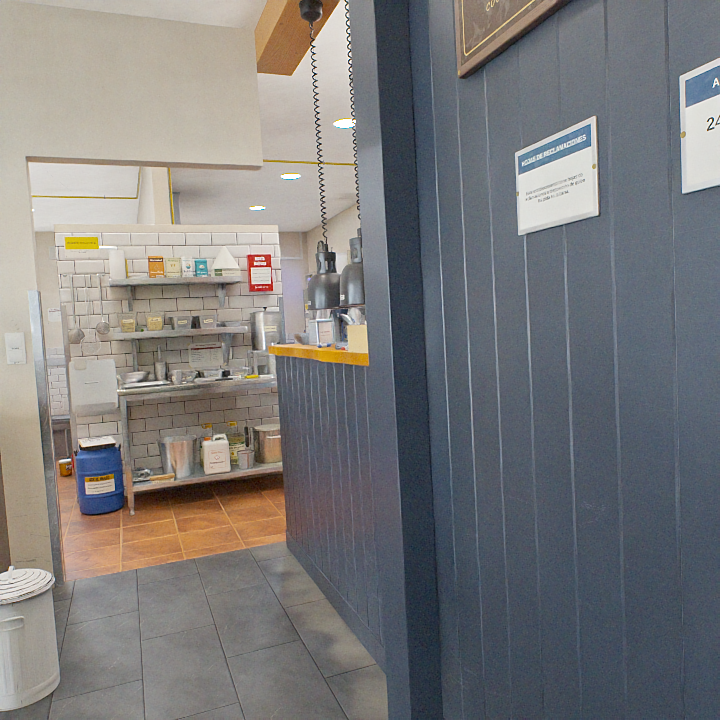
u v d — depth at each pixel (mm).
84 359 4624
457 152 1473
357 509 2339
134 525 4043
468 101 1412
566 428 1180
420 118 1634
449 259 1547
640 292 987
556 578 1243
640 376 1000
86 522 4165
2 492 2957
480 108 1369
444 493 1668
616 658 1101
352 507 2391
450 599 1682
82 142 3069
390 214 1653
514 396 1331
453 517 1636
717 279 858
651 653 1023
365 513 2260
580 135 1077
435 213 1597
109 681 2235
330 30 3411
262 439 4736
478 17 1311
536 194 1201
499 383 1381
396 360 1676
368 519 2235
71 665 2359
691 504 927
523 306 1277
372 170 1700
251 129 3374
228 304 5006
